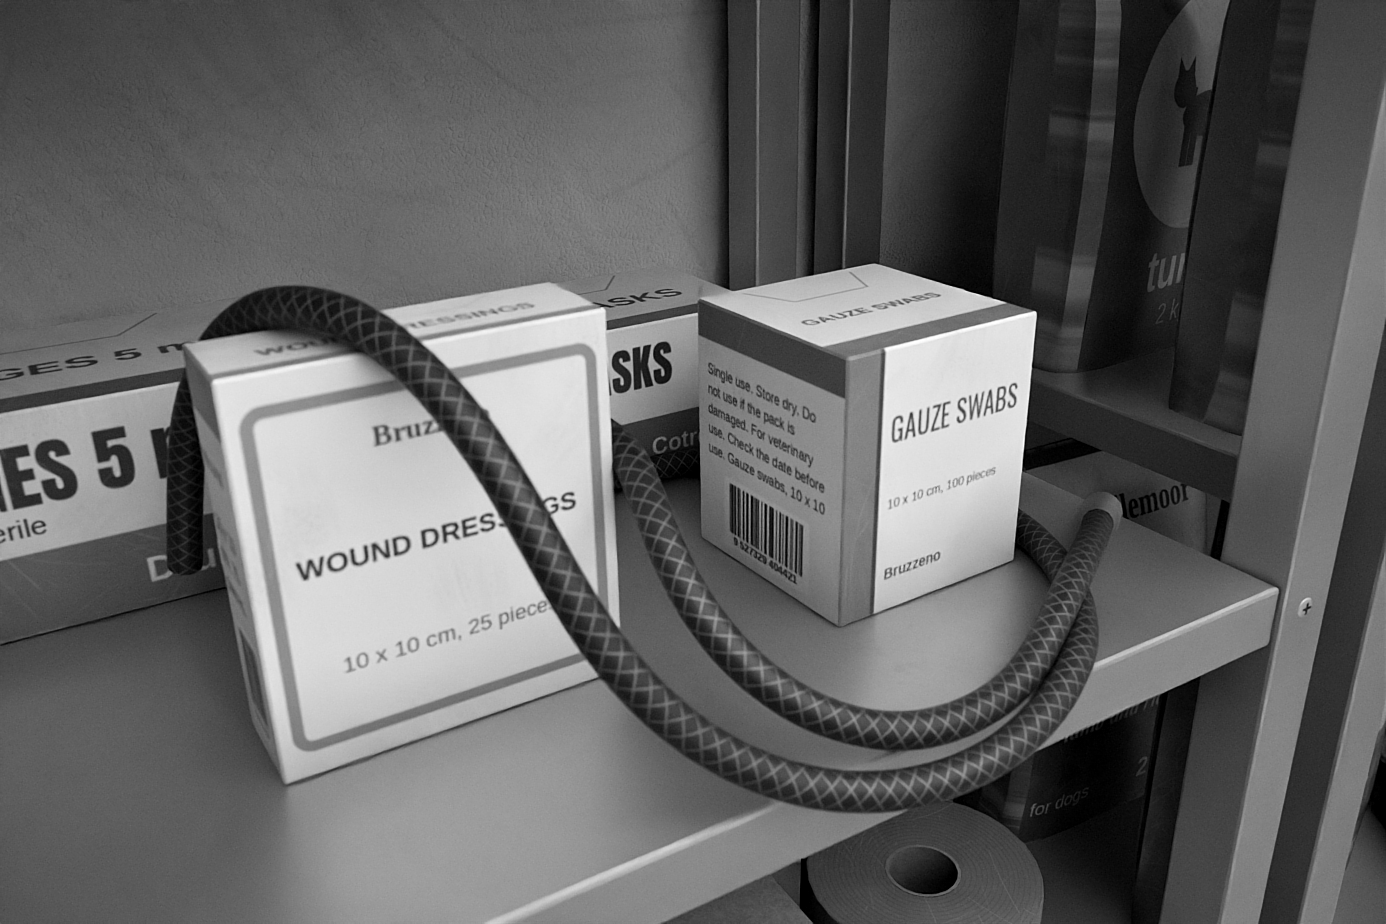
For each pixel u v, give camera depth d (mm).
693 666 501
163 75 673
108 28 652
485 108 773
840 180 874
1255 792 598
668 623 532
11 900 386
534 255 824
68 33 644
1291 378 525
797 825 432
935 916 659
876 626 527
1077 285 791
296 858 402
